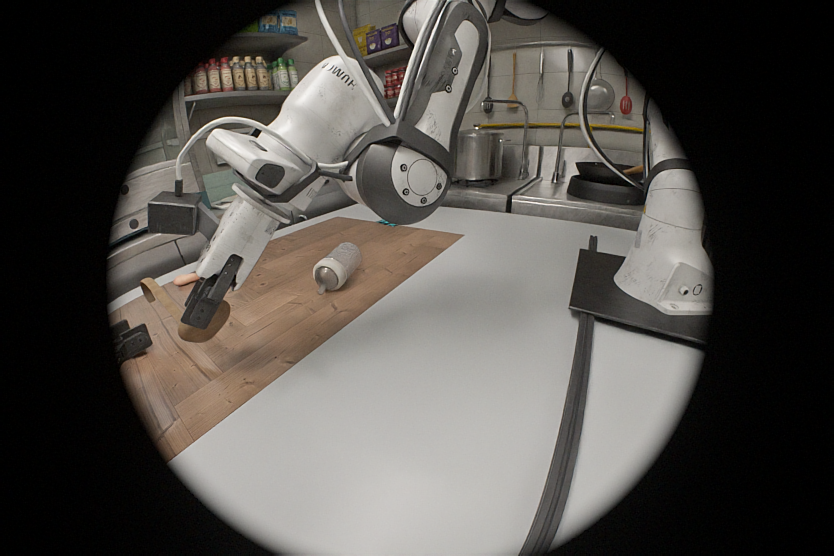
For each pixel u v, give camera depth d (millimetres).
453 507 218
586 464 236
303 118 254
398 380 354
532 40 1238
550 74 1279
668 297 398
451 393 331
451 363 375
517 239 782
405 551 188
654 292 406
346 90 258
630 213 850
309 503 224
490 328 437
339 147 289
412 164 236
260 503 221
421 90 232
